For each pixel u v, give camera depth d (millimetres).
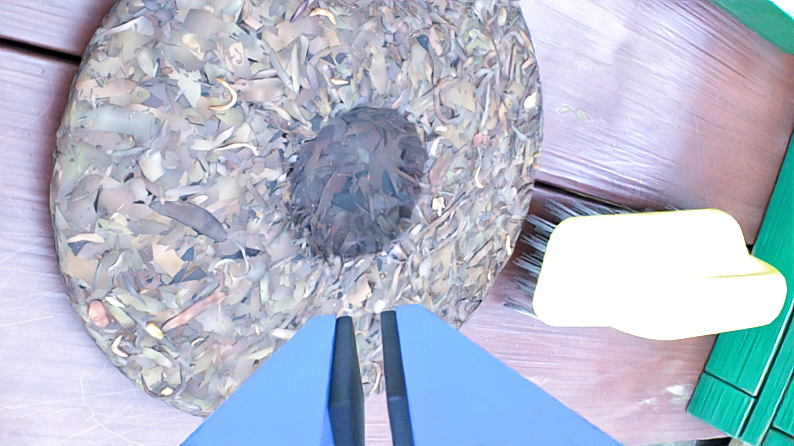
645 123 430
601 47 393
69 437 296
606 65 399
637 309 349
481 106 331
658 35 415
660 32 416
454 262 349
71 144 249
